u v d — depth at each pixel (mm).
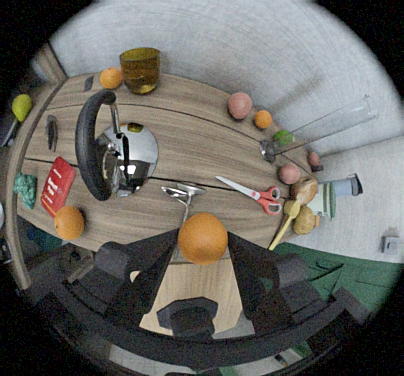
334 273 228
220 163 204
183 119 187
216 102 222
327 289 219
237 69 169
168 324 162
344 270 180
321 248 351
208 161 195
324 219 385
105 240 118
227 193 201
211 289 237
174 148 176
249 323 480
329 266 285
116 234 127
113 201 132
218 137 209
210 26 68
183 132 184
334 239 294
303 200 250
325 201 225
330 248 299
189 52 133
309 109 207
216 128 211
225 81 212
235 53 126
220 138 211
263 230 228
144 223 146
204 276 236
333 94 109
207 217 89
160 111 172
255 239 217
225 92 240
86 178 58
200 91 210
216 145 205
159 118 170
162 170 165
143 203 149
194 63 164
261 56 117
